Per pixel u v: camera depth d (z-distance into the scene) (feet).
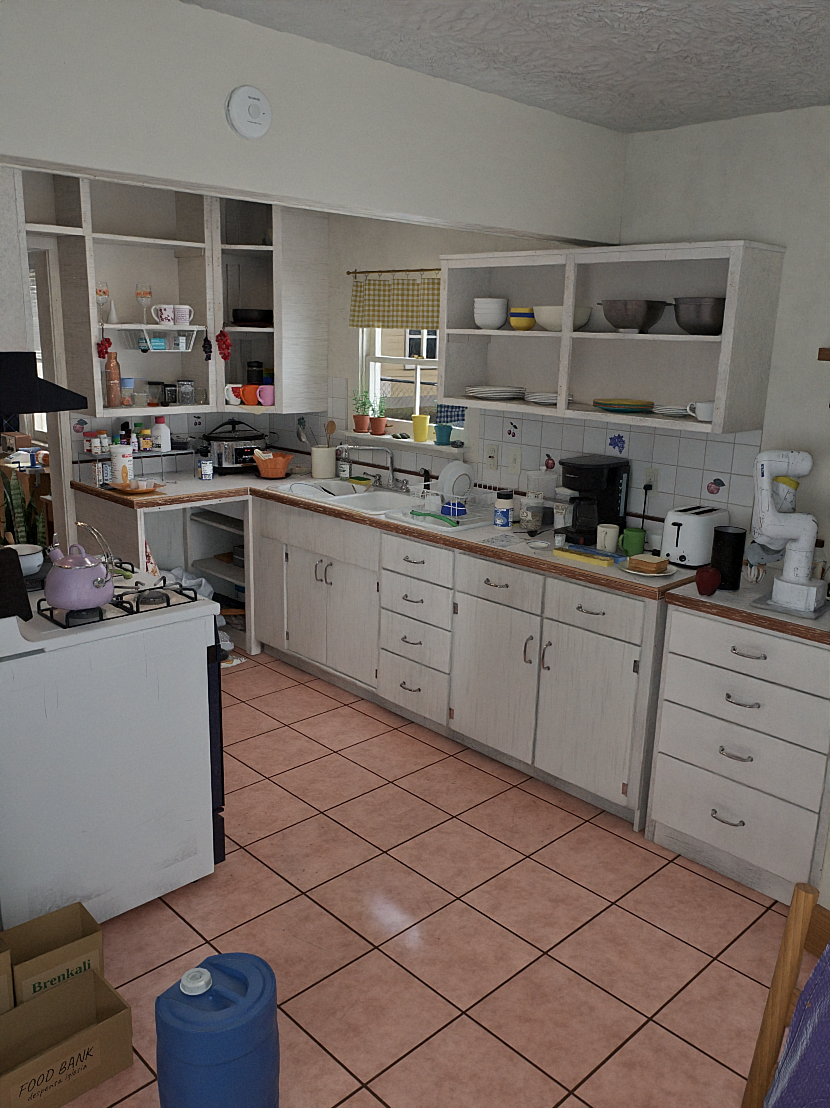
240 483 15.275
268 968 6.510
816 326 9.972
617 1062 7.172
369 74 8.359
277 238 14.942
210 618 8.695
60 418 14.760
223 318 16.526
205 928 8.624
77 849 8.172
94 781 8.156
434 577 12.104
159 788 8.661
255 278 16.829
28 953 7.500
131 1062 7.005
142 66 6.889
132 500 13.586
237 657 15.493
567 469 11.361
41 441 22.144
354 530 13.262
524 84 9.102
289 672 15.038
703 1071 7.108
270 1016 6.215
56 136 6.556
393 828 10.436
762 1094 4.492
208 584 16.457
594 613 10.156
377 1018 7.561
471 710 11.990
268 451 16.133
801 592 8.895
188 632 8.544
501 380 13.303
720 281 10.668
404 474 15.020
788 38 7.489
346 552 13.479
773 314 10.201
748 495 10.824
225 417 16.962
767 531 8.886
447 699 12.317
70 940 7.733
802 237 9.932
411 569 12.410
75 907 7.705
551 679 10.905
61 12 6.416
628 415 10.790
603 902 9.186
